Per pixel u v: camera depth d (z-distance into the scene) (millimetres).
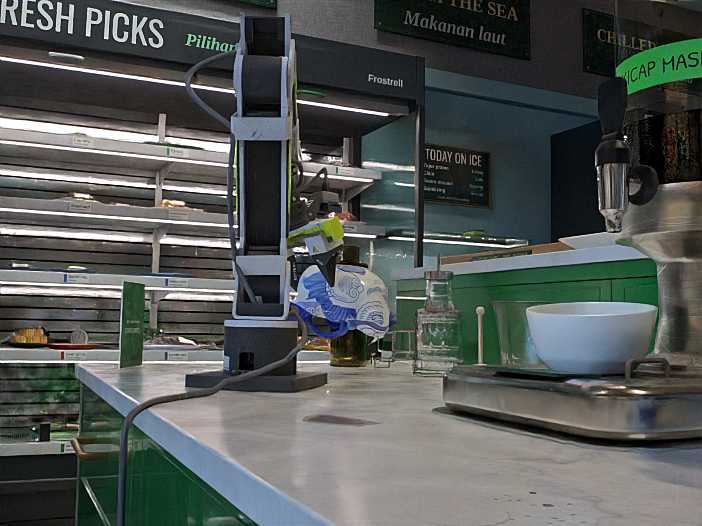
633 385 528
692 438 546
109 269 3143
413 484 395
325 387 975
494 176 4185
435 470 434
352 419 657
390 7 3941
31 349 2748
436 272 1212
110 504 967
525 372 603
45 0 2490
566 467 449
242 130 903
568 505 353
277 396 844
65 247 3076
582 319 603
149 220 2871
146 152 2887
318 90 2942
